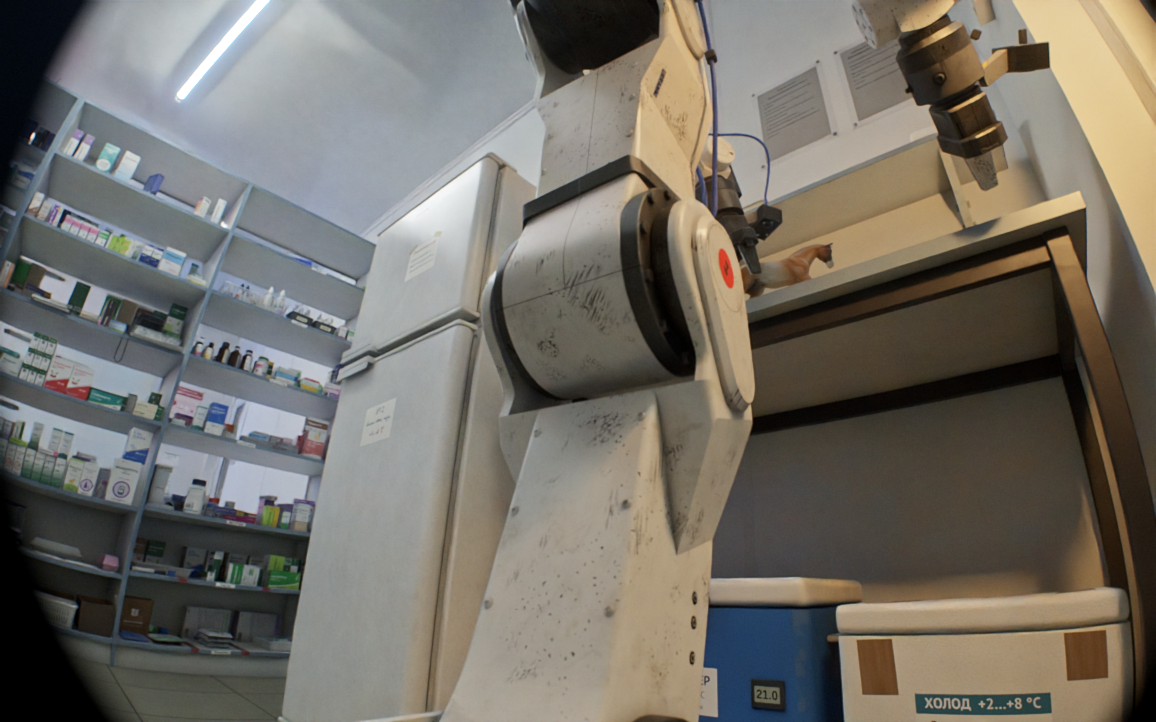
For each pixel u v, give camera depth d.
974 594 0.974
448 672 1.018
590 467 0.350
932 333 0.912
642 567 0.303
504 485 1.243
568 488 0.348
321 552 1.335
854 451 1.222
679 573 0.339
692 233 0.370
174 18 2.291
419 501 1.118
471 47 2.544
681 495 0.344
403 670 0.972
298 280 2.708
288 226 2.758
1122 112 0.574
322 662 1.168
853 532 1.163
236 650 1.958
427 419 1.205
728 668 0.811
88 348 2.023
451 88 2.767
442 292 1.364
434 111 2.906
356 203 3.623
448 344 1.256
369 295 1.681
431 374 1.260
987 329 0.892
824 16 1.724
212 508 2.067
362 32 2.452
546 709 0.261
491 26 2.441
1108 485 0.846
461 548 1.116
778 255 1.535
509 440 0.423
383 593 1.095
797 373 1.089
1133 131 0.560
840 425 1.263
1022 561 0.940
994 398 1.068
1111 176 0.567
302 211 2.645
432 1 2.320
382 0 2.306
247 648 2.055
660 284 0.360
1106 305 0.798
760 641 0.795
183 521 2.177
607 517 0.319
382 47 2.532
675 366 0.379
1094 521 0.884
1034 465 0.981
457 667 1.035
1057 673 0.545
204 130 2.977
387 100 2.833
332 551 1.298
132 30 2.310
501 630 0.307
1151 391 0.628
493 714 0.271
